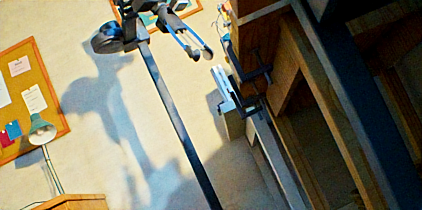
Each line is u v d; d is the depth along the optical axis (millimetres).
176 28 1458
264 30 813
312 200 1432
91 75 2551
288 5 736
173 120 1856
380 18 762
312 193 1433
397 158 608
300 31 760
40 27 2585
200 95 2506
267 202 2457
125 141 2521
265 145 1578
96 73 2549
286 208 2350
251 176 2469
